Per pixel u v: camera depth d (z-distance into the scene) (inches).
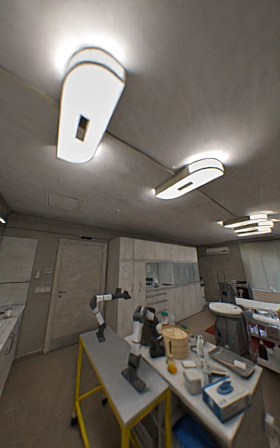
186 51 20.33
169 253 144.17
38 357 79.83
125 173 49.86
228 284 94.41
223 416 23.26
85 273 109.72
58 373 68.30
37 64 21.79
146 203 74.58
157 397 28.18
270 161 42.59
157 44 19.70
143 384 30.72
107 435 42.80
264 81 23.45
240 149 38.45
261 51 19.88
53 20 17.47
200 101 27.05
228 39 18.92
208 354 42.03
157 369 36.06
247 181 53.44
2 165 45.51
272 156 40.55
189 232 141.42
